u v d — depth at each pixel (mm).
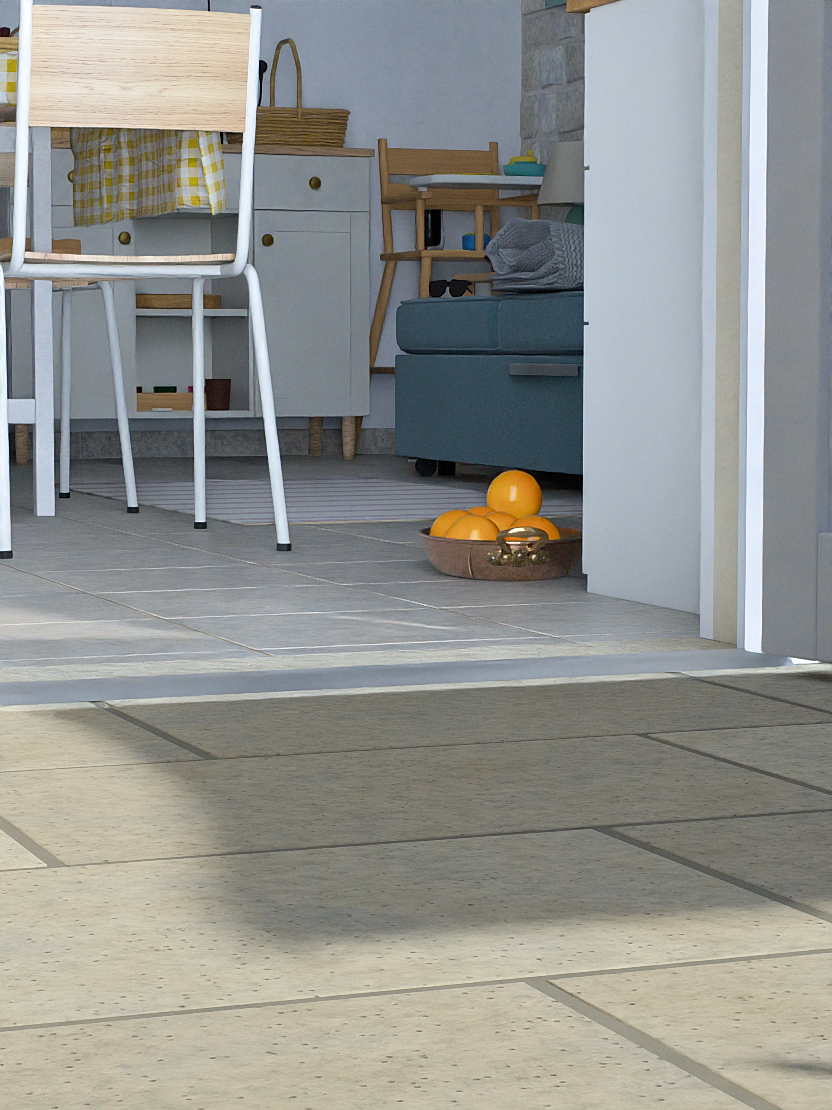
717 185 2746
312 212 7175
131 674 2489
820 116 2396
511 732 2115
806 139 2412
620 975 1296
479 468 6780
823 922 1416
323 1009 1228
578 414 5459
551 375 5498
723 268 2739
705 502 2791
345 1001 1243
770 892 1498
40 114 3864
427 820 1721
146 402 7181
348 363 7253
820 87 2394
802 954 1345
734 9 2700
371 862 1580
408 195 7297
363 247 7236
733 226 2716
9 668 2536
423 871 1553
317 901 1468
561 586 3414
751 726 2154
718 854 1606
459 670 2450
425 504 5121
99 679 2371
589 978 1290
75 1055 1148
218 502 5188
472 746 2039
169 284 7418
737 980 1285
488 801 1793
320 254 7200
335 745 2045
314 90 7563
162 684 2346
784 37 2433
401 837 1662
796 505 2446
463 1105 1073
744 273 2606
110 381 7010
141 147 4493
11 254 3960
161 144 4373
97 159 4773
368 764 1951
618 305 3222
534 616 3031
